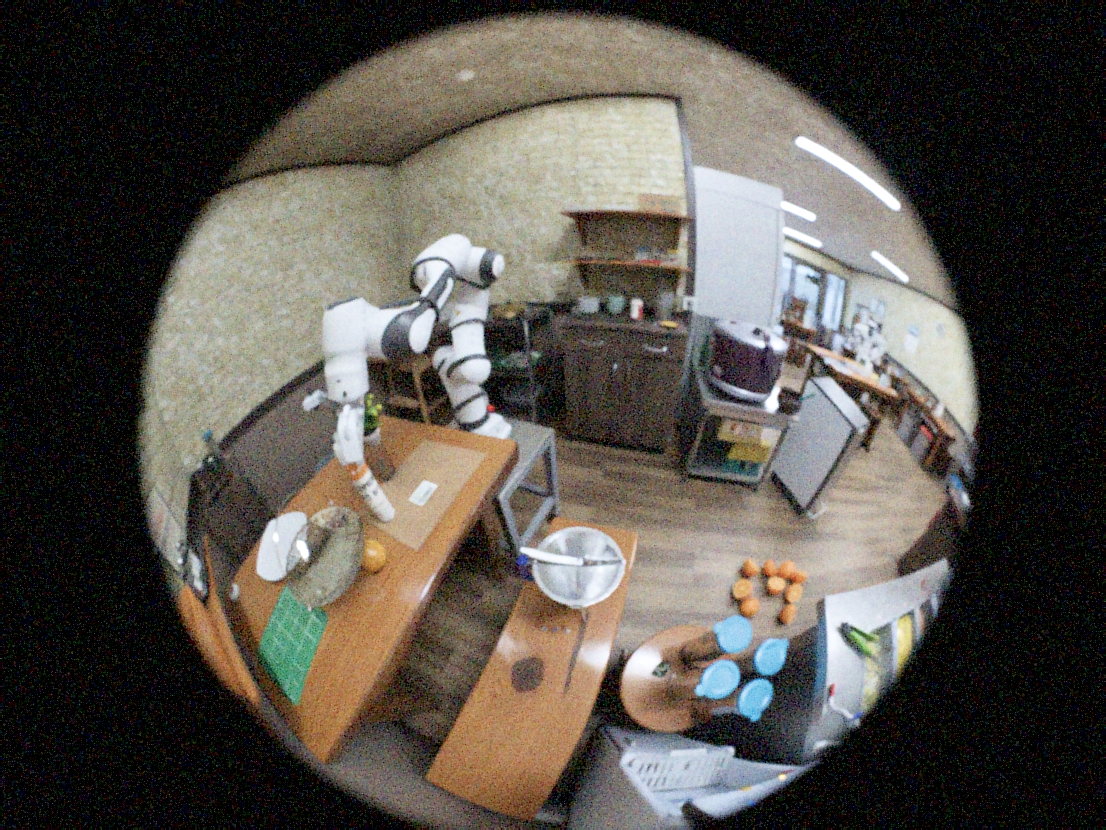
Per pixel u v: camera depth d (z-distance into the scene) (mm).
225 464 594
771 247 1016
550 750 303
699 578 1050
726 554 1123
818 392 988
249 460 886
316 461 1481
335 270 1281
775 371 1023
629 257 1430
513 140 1042
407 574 458
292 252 852
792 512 1225
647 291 1534
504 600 1053
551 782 208
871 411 1326
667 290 1478
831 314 5446
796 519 1175
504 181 1283
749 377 1072
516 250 1602
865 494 1111
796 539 1067
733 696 247
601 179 1143
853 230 1081
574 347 1509
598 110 773
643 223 1262
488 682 475
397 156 1106
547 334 1935
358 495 635
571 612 658
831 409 906
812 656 203
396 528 549
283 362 1092
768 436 1853
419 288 551
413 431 885
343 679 222
